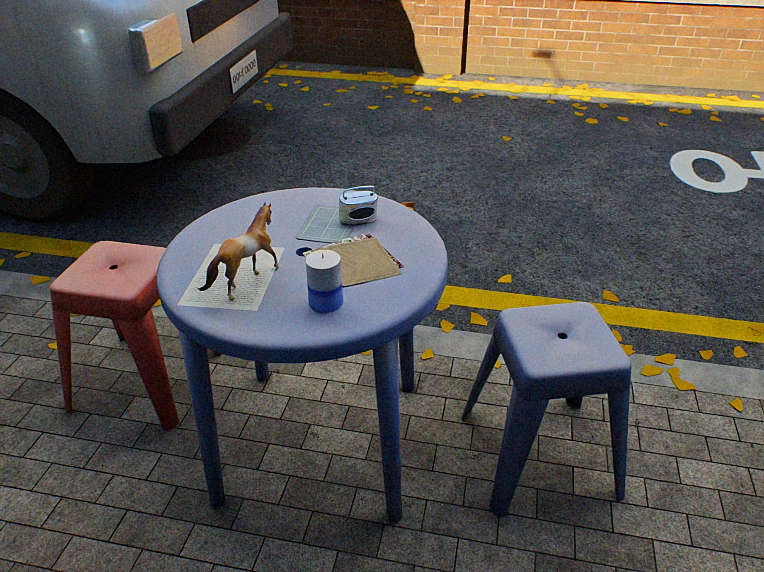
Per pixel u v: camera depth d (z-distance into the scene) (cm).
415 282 147.9
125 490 183.5
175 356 228.8
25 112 267.0
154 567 164.8
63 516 176.8
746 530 172.9
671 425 202.6
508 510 178.0
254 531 173.0
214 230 166.5
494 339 177.5
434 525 174.3
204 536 171.8
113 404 210.2
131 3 246.1
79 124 263.2
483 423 203.4
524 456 166.9
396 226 167.9
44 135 272.1
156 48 253.7
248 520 175.6
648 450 194.6
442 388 215.8
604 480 185.9
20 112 267.7
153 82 261.0
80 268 192.1
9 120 275.7
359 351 135.0
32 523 175.0
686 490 183.1
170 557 167.0
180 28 270.3
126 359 227.6
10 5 241.8
